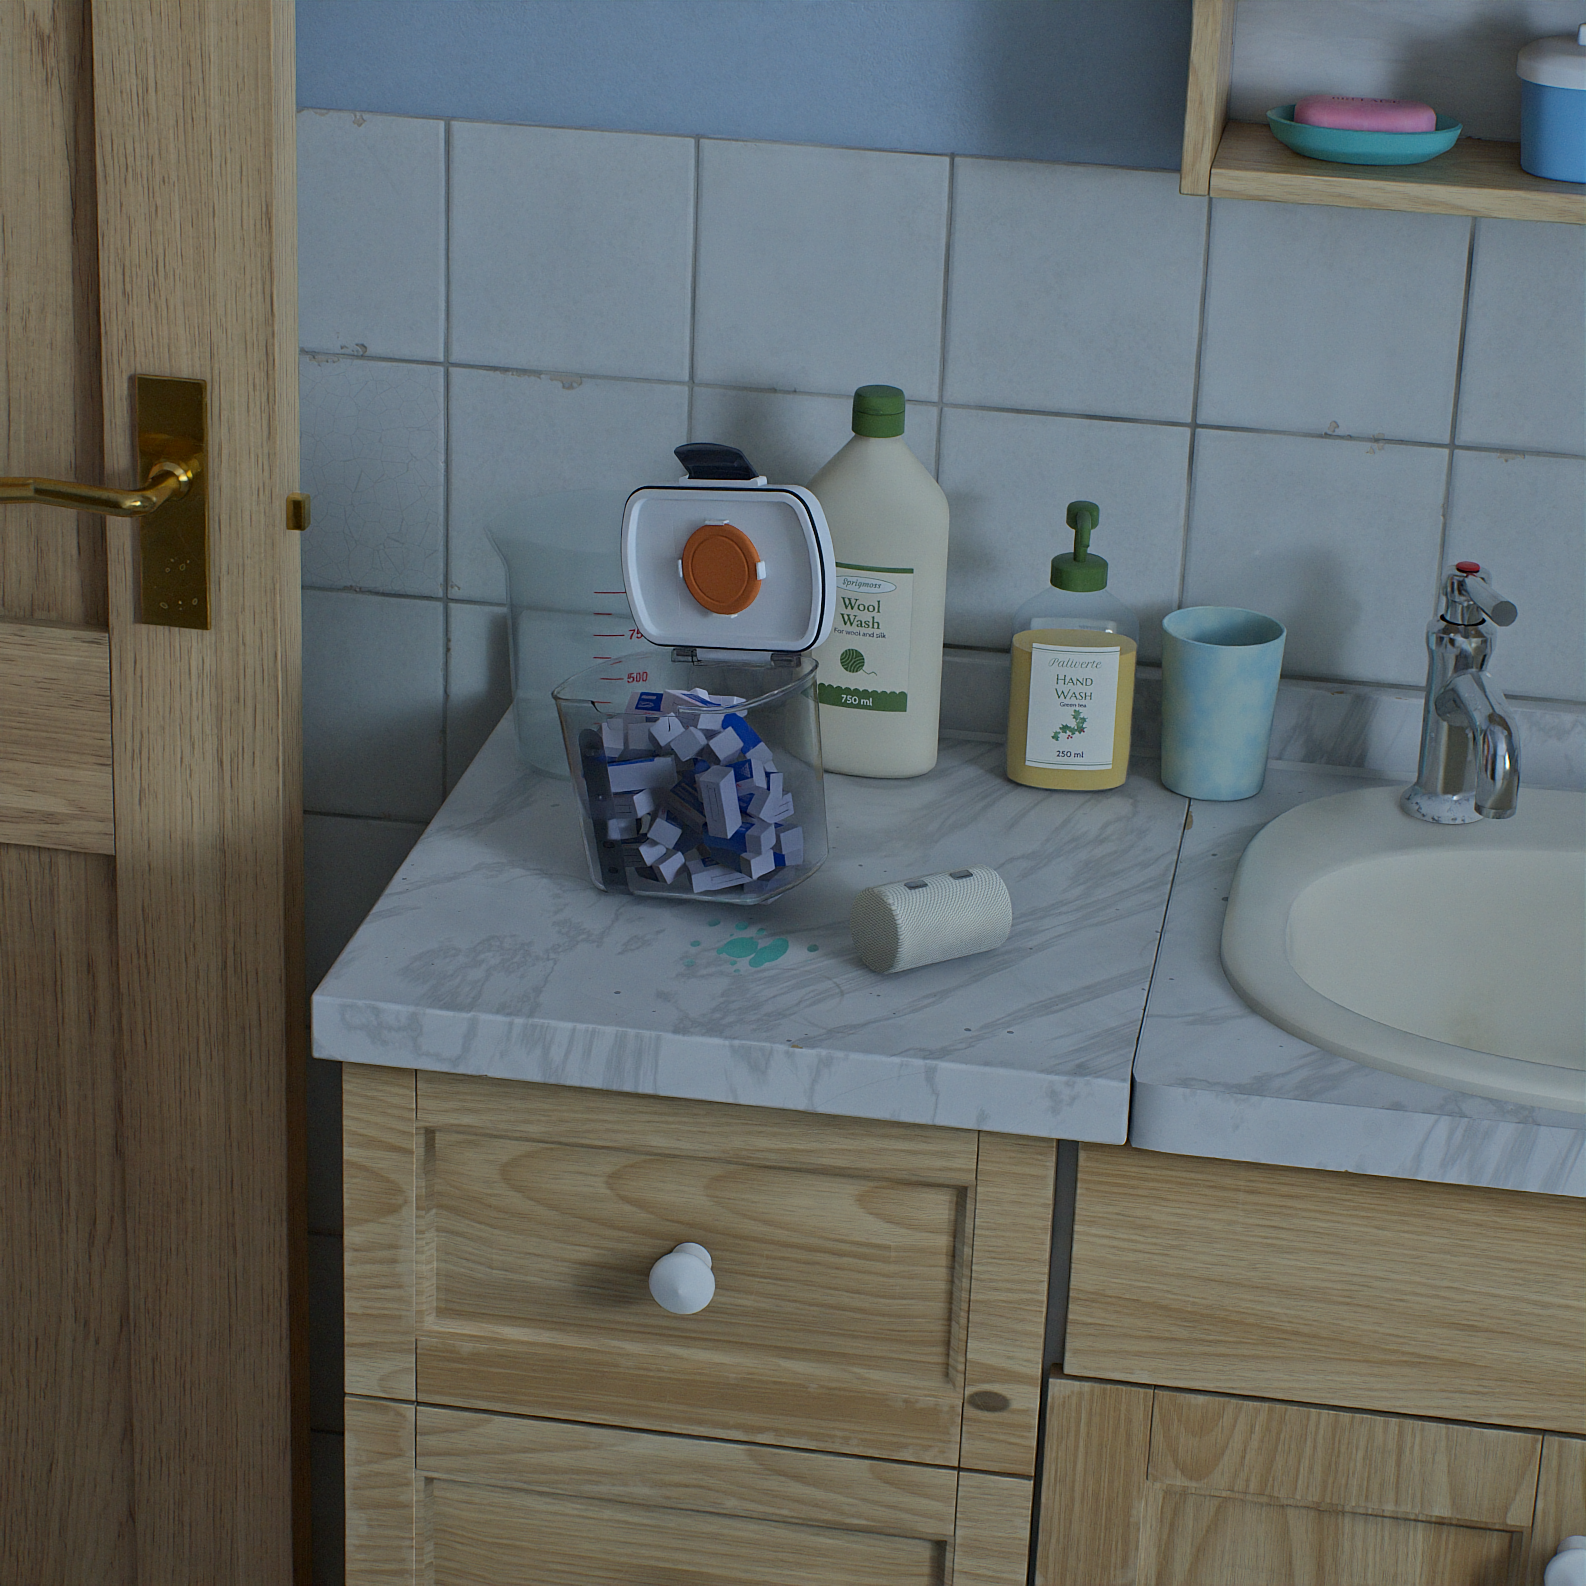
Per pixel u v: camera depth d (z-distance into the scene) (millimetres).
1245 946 2124
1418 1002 2287
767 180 2345
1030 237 2330
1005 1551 2135
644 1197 2099
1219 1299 2059
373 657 2498
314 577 2485
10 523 2342
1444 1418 2068
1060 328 2347
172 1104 2444
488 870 2212
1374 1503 2086
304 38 2368
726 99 2338
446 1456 2174
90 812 2384
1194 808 2332
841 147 2330
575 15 2335
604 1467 2159
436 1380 2157
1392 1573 2102
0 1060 2475
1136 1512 2112
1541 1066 1999
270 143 2210
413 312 2412
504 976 2082
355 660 2501
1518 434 2322
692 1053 2026
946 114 2319
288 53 2217
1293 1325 2057
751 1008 2056
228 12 2188
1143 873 2239
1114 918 2179
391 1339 2153
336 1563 2747
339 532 2472
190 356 2266
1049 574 2402
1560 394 2310
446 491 2450
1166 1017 2063
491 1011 2042
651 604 2213
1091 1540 2123
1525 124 2177
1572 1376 2040
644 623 2214
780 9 2313
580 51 2343
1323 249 2303
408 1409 2167
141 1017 2427
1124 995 2087
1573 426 2315
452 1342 2147
